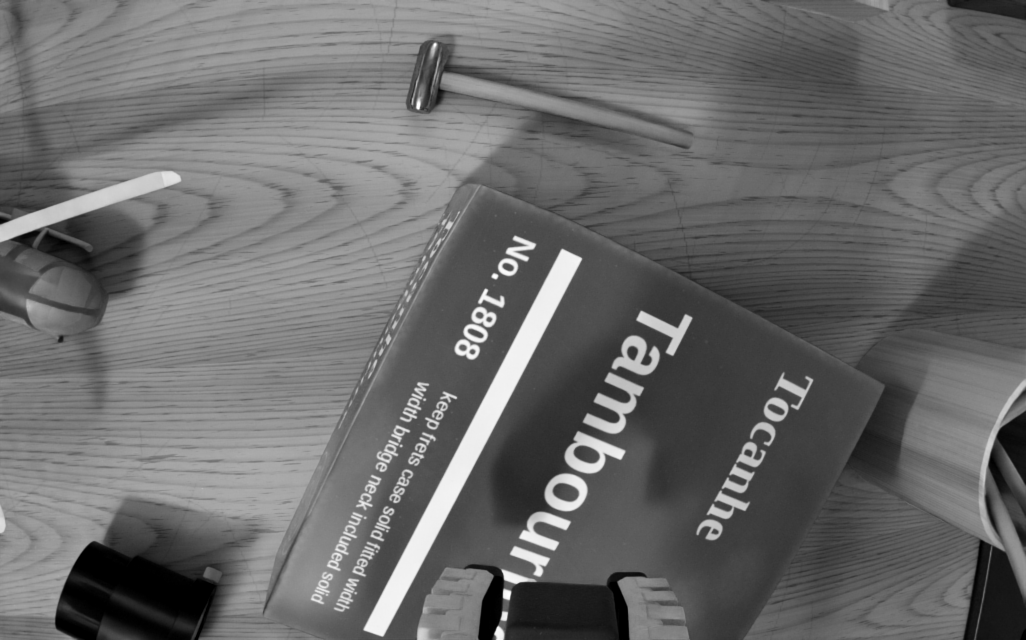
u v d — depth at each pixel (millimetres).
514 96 342
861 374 323
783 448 322
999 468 333
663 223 372
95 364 339
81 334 336
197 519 357
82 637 306
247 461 357
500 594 261
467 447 300
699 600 327
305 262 348
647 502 316
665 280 303
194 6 321
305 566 297
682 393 311
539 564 312
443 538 304
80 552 350
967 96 390
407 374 292
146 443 348
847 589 423
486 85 339
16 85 312
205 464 354
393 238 353
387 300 357
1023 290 415
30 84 313
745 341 312
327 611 301
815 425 323
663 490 316
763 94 370
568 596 170
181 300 342
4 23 305
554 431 305
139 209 332
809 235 385
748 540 326
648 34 357
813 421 323
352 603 302
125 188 265
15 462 338
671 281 303
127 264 335
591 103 358
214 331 346
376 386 291
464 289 291
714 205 374
